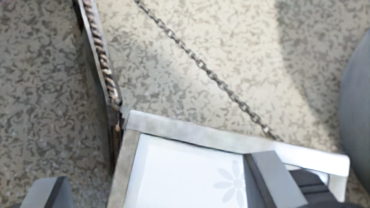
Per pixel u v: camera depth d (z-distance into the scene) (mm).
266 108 265
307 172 136
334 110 264
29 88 270
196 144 175
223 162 172
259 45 274
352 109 246
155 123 176
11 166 259
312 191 125
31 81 271
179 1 281
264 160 134
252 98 267
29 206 129
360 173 251
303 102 266
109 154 224
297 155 172
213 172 171
